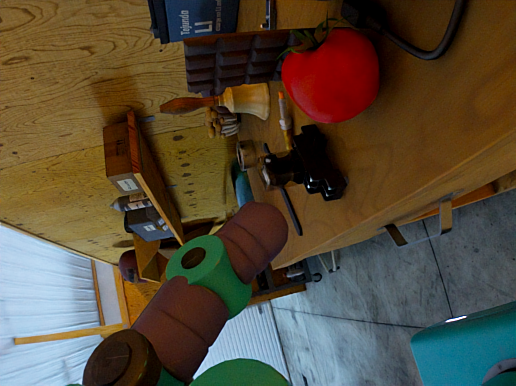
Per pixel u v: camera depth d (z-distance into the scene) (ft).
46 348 12.214
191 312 0.198
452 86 0.450
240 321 20.544
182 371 0.181
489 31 0.351
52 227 5.541
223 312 0.214
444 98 0.475
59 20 1.762
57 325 13.963
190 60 0.684
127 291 11.217
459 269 4.052
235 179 2.961
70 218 5.342
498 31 0.337
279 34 0.660
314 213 1.215
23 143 2.880
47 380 11.238
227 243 0.234
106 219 5.915
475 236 3.680
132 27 2.040
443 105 0.481
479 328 0.861
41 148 3.077
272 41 0.673
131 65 2.401
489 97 0.385
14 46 1.797
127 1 1.818
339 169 0.932
